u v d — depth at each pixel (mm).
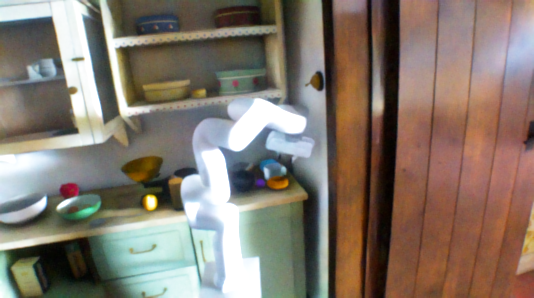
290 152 1284
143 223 1169
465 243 1328
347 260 1253
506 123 1193
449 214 1252
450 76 1070
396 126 1079
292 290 1440
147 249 1216
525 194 1338
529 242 1678
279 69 1310
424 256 1286
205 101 1277
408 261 1271
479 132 1171
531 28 1097
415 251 1264
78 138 1092
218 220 939
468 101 1119
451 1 992
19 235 1120
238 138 832
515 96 1166
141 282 1254
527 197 1347
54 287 1351
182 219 1200
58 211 1206
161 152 1561
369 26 1003
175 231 1222
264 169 1491
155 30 1197
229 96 1293
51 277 1424
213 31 1209
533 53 1131
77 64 1026
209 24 1448
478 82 1105
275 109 1034
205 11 1428
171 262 1259
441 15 997
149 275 1253
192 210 957
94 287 1340
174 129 1545
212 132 870
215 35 1248
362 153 1128
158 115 1509
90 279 1397
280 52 1290
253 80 1316
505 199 1313
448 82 1074
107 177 1533
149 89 1264
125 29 1371
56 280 1400
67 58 1014
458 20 1017
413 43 1002
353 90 1052
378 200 1203
